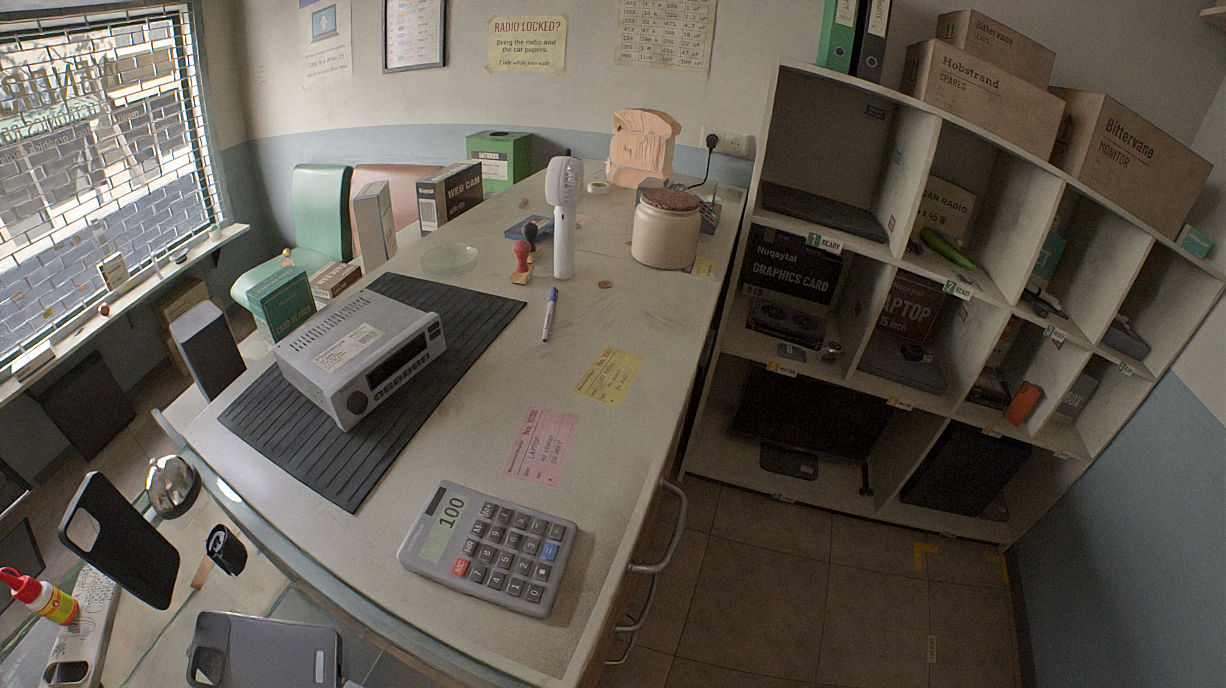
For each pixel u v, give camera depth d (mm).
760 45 1041
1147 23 424
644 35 1127
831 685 987
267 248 2362
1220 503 386
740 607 1221
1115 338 732
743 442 1654
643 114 1060
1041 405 958
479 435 487
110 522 196
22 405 839
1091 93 498
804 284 1359
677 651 1106
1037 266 948
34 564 676
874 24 668
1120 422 789
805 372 1168
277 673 230
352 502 391
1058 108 546
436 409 511
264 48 1465
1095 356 971
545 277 770
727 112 1205
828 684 991
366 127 1619
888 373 1138
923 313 1241
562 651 312
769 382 1379
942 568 1273
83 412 1088
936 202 1031
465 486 433
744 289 1444
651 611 1209
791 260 1329
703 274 821
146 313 1536
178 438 487
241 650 233
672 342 649
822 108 1071
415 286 717
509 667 295
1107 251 691
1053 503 1050
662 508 1512
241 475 388
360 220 861
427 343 552
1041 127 595
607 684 1017
